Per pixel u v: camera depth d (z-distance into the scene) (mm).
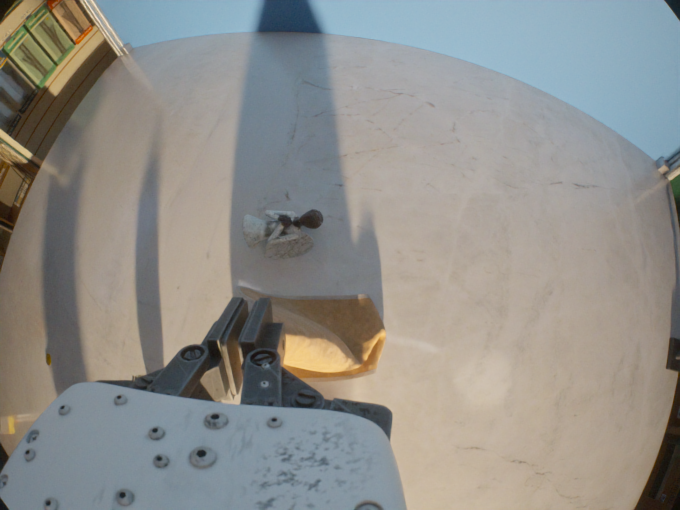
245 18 472
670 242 319
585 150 380
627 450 234
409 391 306
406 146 392
